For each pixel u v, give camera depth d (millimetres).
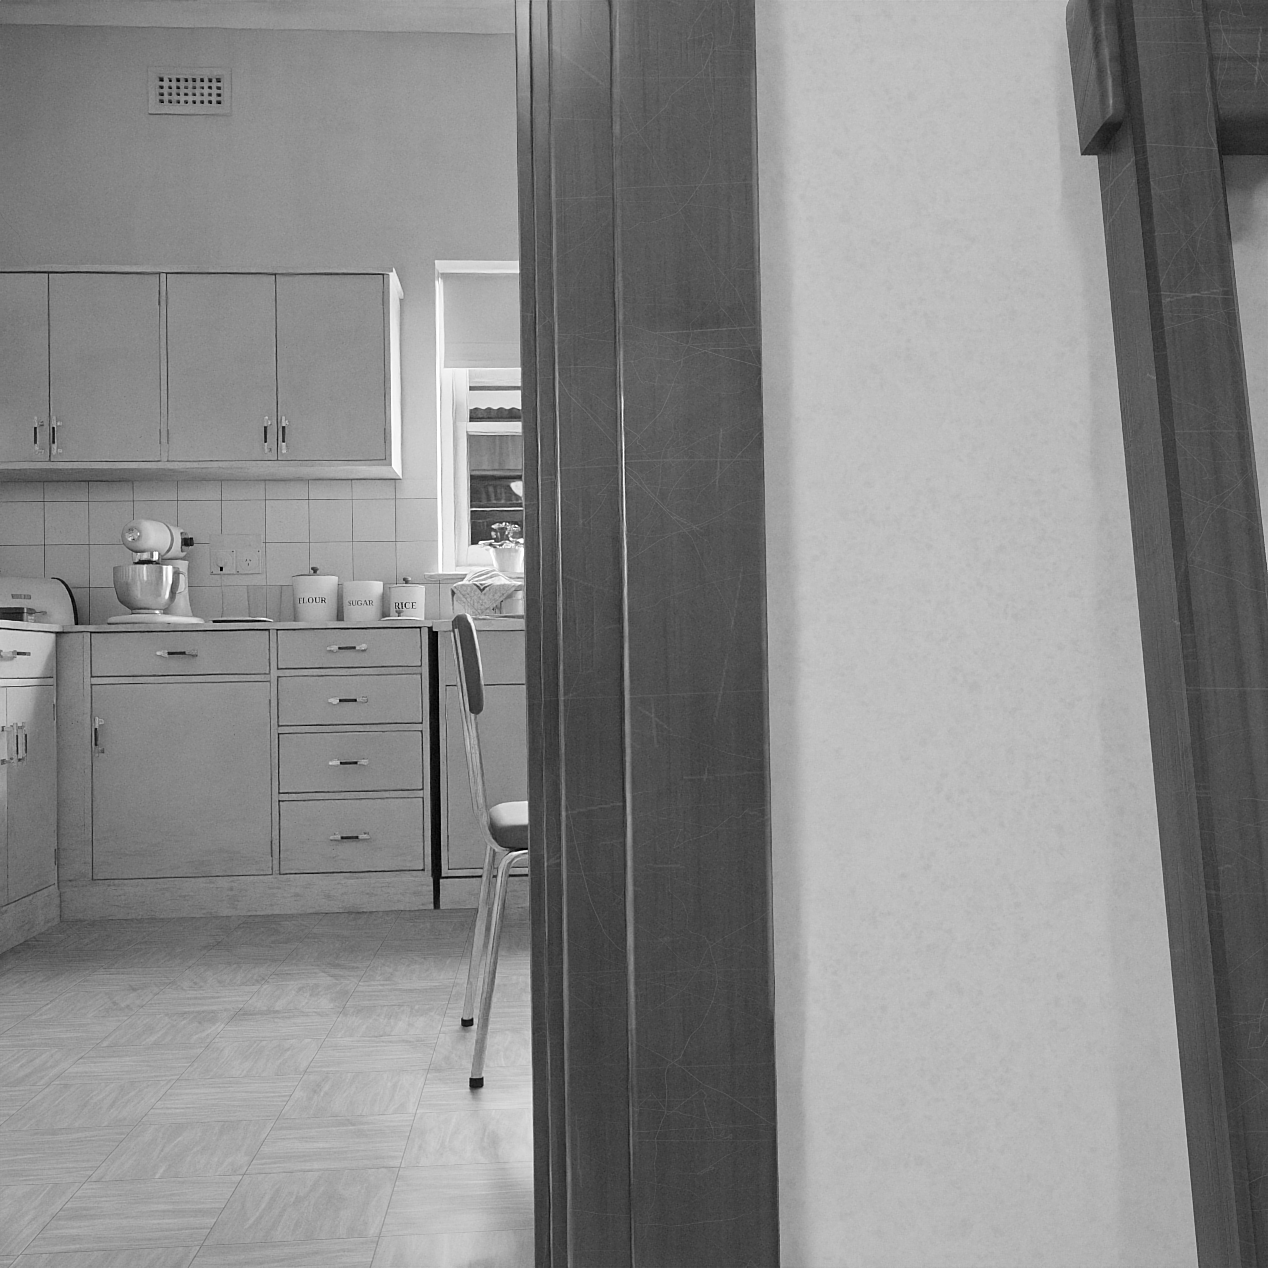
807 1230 453
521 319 495
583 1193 435
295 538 4377
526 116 497
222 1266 1570
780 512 458
